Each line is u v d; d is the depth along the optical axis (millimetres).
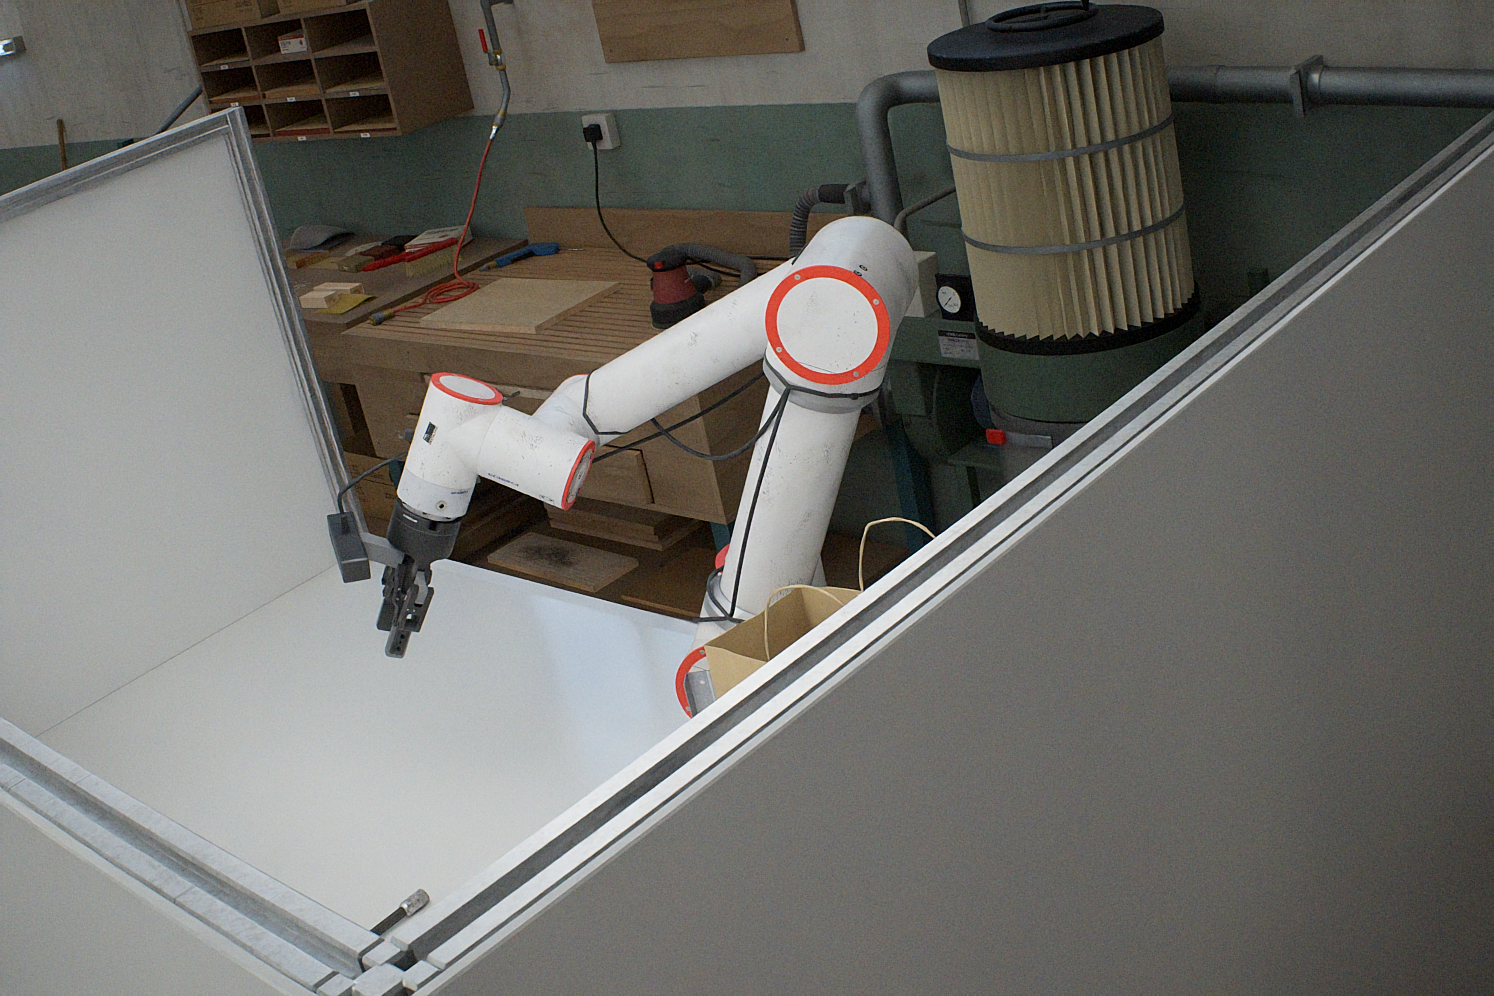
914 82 3423
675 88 4018
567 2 4130
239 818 2049
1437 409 1006
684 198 4160
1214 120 3126
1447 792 1121
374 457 4701
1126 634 753
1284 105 3014
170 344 2448
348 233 5124
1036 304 2899
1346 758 969
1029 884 723
